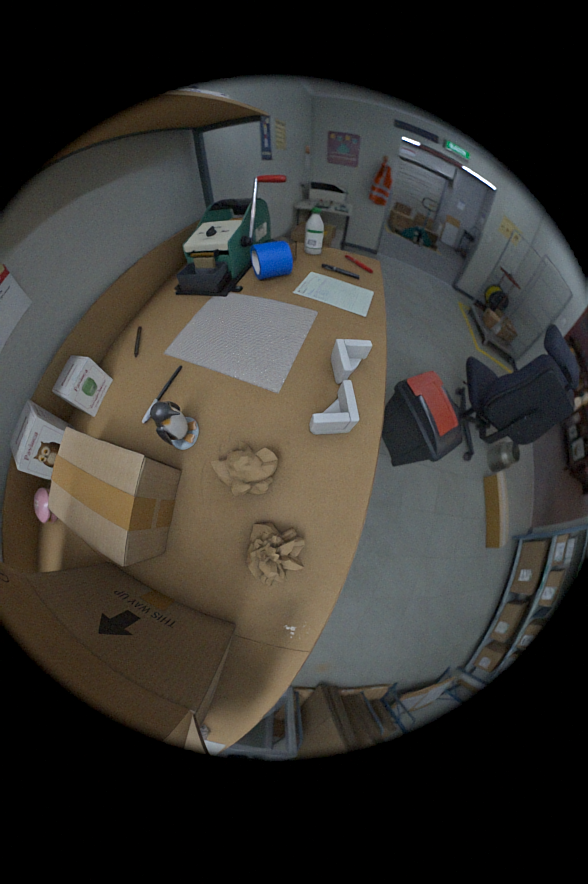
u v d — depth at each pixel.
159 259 0.513
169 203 0.414
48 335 0.280
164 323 0.498
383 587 0.889
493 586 0.663
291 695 0.468
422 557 0.934
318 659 0.694
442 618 0.684
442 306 1.853
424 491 1.106
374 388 0.401
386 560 0.961
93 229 0.246
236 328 0.472
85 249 0.264
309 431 0.371
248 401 0.396
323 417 0.315
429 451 0.780
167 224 0.473
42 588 0.080
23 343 0.212
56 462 0.231
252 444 0.364
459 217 2.359
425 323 1.695
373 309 0.498
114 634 0.101
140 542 0.222
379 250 2.388
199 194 0.497
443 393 0.810
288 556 0.259
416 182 2.143
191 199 0.483
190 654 0.130
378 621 0.786
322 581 0.271
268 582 0.247
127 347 0.474
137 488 0.224
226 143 0.352
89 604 0.125
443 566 0.878
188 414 0.390
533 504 0.859
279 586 0.270
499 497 0.862
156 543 0.263
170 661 0.103
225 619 0.243
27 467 0.206
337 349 0.374
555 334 0.225
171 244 0.523
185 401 0.401
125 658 0.073
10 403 0.209
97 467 0.231
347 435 0.365
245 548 0.297
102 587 0.180
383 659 0.619
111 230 0.301
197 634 0.180
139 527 0.223
